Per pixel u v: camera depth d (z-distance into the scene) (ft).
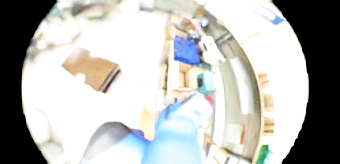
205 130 2.466
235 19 1.581
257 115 1.156
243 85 1.405
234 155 1.164
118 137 0.276
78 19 3.411
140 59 5.309
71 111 2.583
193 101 0.395
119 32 5.245
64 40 2.251
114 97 4.048
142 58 5.389
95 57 2.849
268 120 0.641
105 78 2.882
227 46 2.410
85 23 3.881
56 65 2.350
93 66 2.738
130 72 4.804
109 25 5.019
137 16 6.785
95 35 4.269
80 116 2.815
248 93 1.268
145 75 5.134
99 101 3.616
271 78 0.875
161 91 4.398
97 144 0.190
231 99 2.217
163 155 0.174
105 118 3.497
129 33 5.594
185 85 2.588
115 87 4.215
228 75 2.462
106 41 4.600
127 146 0.267
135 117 1.796
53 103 1.899
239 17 1.352
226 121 2.174
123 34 5.342
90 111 3.213
